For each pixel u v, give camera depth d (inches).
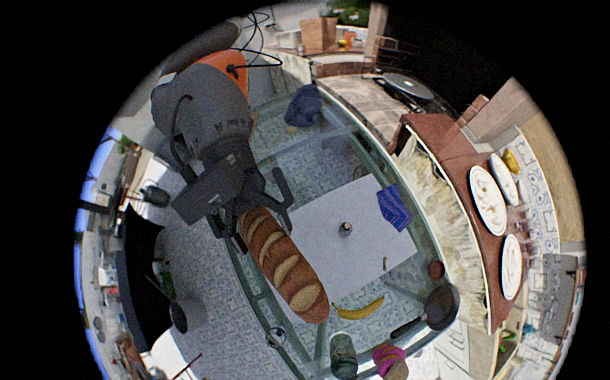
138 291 24.90
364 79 19.95
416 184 18.06
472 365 21.78
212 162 4.80
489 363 15.11
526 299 14.57
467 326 24.19
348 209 19.36
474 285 14.45
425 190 17.07
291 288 7.30
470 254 13.81
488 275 12.10
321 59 15.41
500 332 22.00
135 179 54.07
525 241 11.99
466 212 12.86
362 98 19.52
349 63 16.05
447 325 17.36
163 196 45.31
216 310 49.14
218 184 3.47
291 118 19.19
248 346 48.60
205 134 3.67
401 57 12.14
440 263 18.37
